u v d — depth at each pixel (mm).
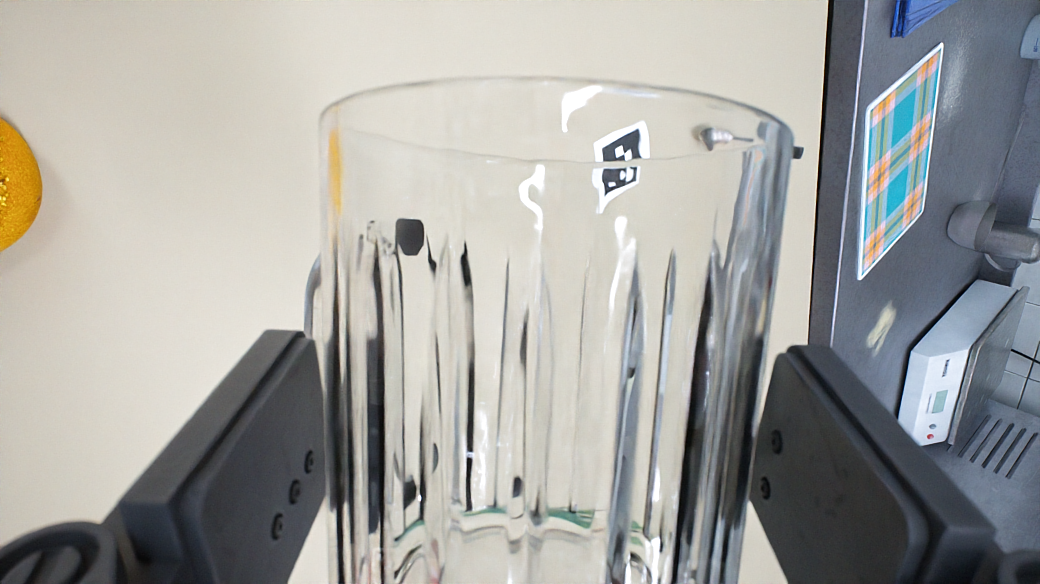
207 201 311
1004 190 1250
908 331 1167
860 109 749
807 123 662
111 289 297
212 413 73
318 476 99
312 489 96
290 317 360
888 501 65
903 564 63
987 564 65
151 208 297
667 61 492
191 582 65
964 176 1080
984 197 1198
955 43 867
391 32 343
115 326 303
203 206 311
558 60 423
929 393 1221
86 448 313
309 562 427
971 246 1087
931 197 1009
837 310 910
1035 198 1216
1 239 246
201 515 62
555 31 413
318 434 98
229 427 72
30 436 295
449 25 364
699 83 526
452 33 366
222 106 302
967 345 1176
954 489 64
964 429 1317
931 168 966
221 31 291
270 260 341
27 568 56
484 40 382
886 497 66
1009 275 1319
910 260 1044
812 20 604
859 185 818
